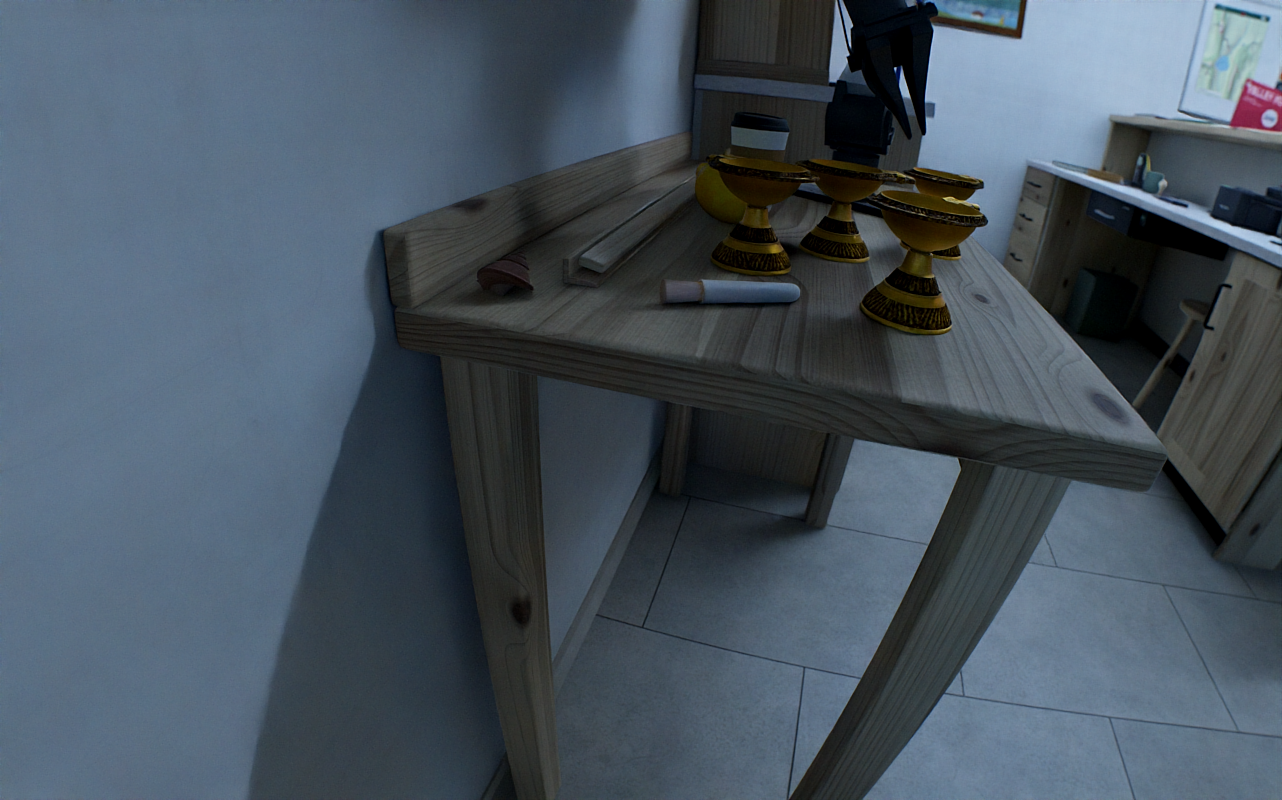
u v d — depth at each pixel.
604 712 0.846
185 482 0.223
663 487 1.331
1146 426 0.248
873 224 0.626
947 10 2.544
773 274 0.425
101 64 0.151
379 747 0.405
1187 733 0.704
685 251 0.472
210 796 0.240
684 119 1.029
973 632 0.332
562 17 0.485
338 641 0.345
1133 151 2.452
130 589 0.197
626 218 0.492
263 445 0.268
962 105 2.752
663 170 0.859
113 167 0.166
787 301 0.372
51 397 0.159
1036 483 0.275
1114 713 0.766
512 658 0.511
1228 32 2.008
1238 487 1.018
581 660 0.934
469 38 0.363
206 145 0.203
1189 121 1.859
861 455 1.492
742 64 1.003
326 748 0.339
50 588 0.162
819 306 0.373
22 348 0.146
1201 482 1.157
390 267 0.333
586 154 0.612
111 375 0.182
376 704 0.396
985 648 0.927
